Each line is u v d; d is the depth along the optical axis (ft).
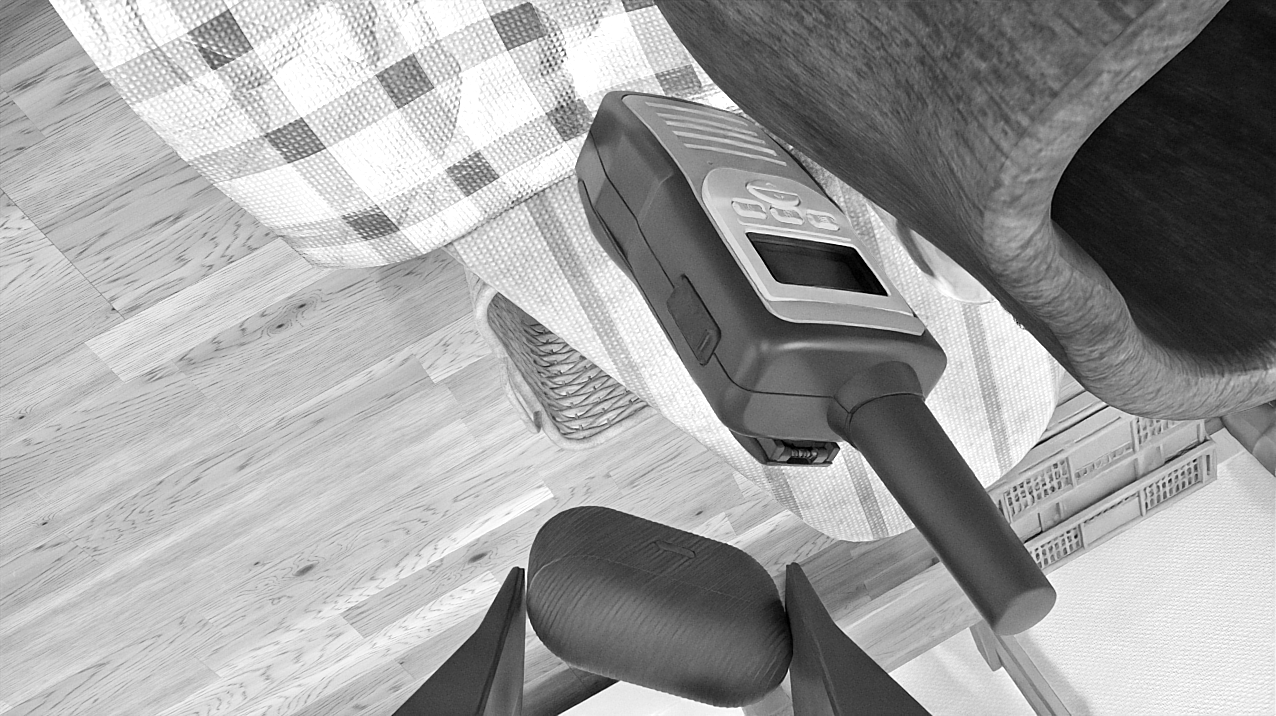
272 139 0.968
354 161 1.000
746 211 0.908
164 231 4.134
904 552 6.879
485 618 0.896
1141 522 7.090
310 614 5.505
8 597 4.847
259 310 4.452
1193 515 7.012
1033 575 0.749
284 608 5.424
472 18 0.965
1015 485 6.320
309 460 4.961
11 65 3.641
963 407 1.495
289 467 4.947
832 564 6.703
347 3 0.922
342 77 0.954
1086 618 6.832
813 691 0.857
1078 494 6.791
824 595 6.859
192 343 4.438
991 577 0.753
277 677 5.682
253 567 5.210
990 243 0.459
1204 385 0.586
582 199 1.037
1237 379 0.599
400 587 5.605
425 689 0.814
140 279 4.211
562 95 1.034
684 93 1.075
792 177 0.999
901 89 0.526
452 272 4.648
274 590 5.336
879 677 0.821
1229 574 6.725
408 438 5.076
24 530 4.678
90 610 5.037
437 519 5.422
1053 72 0.433
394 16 0.941
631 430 5.512
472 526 5.528
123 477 4.690
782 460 0.893
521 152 1.052
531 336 4.816
